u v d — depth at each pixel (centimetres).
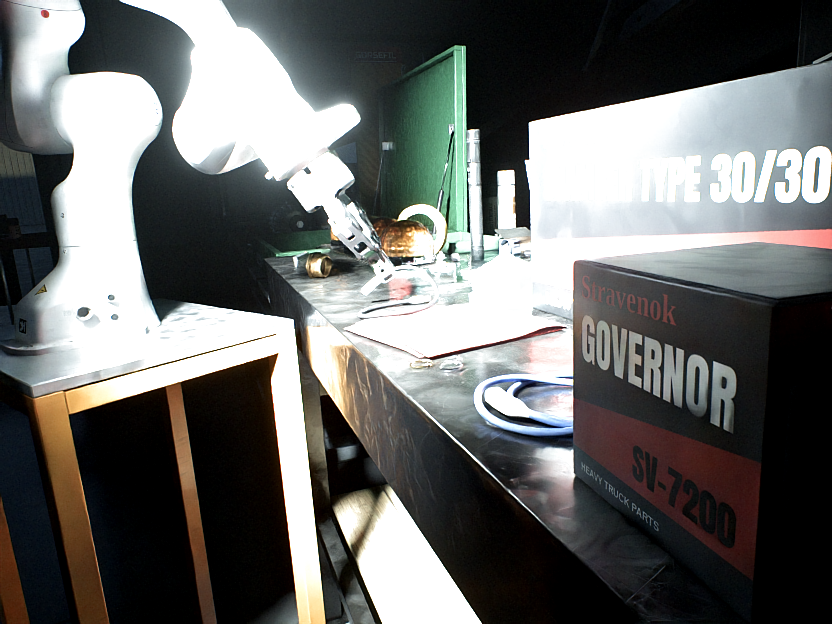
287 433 102.0
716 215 47.4
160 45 721.6
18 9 80.8
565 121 63.4
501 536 34.1
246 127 74.3
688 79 457.2
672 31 409.7
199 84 74.2
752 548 20.9
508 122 567.9
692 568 24.1
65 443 75.5
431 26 819.7
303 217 265.8
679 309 23.1
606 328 28.1
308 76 779.2
